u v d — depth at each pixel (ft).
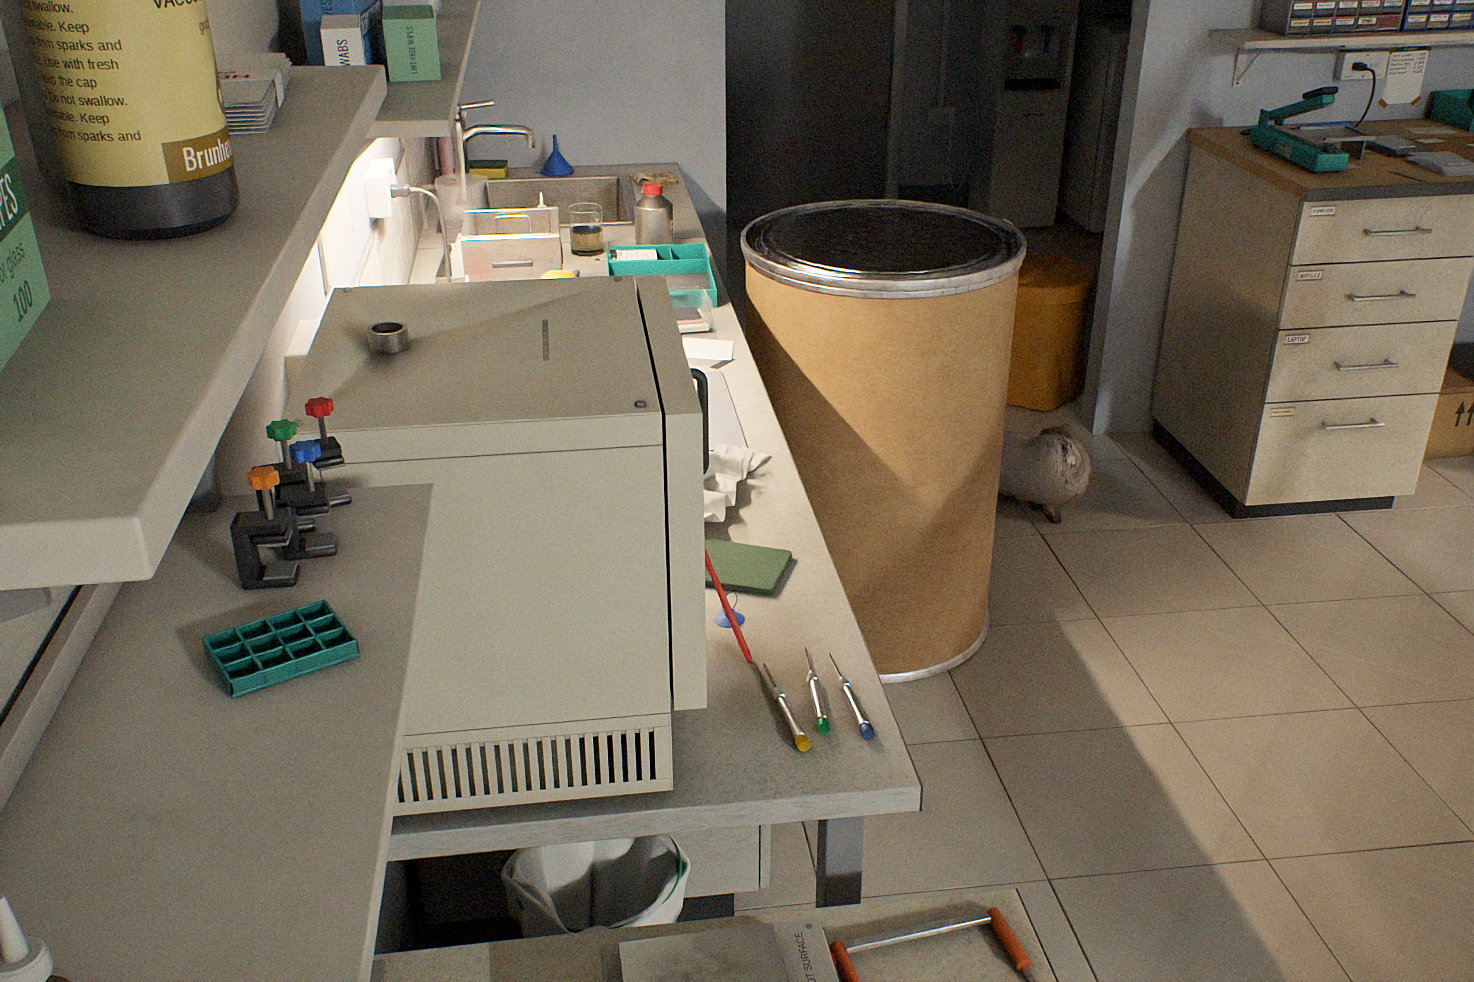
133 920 2.031
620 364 3.917
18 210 1.456
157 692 2.541
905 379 8.569
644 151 11.490
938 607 9.455
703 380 4.722
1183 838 8.187
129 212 1.696
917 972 3.933
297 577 2.891
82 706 2.504
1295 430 11.219
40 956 1.694
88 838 2.190
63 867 2.132
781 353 8.813
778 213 9.629
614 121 11.345
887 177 19.958
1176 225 12.455
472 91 11.086
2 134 1.433
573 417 3.587
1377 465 11.483
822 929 3.818
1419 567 11.042
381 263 7.485
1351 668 9.771
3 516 1.075
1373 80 11.639
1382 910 7.673
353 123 2.371
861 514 9.015
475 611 3.808
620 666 3.957
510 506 3.675
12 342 1.388
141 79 1.635
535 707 3.980
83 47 1.606
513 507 3.678
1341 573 10.959
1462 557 11.187
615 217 11.187
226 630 2.656
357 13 5.138
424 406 3.647
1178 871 7.933
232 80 2.430
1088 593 10.680
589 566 3.792
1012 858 8.024
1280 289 10.708
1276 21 11.429
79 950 1.980
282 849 2.162
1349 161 10.903
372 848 2.163
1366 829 8.265
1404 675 9.697
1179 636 10.136
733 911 7.555
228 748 2.391
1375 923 7.586
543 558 3.761
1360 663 9.828
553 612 3.844
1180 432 12.593
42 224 1.798
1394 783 8.647
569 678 3.951
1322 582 10.834
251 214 1.846
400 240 8.457
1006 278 8.630
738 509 5.919
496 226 8.157
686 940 3.714
